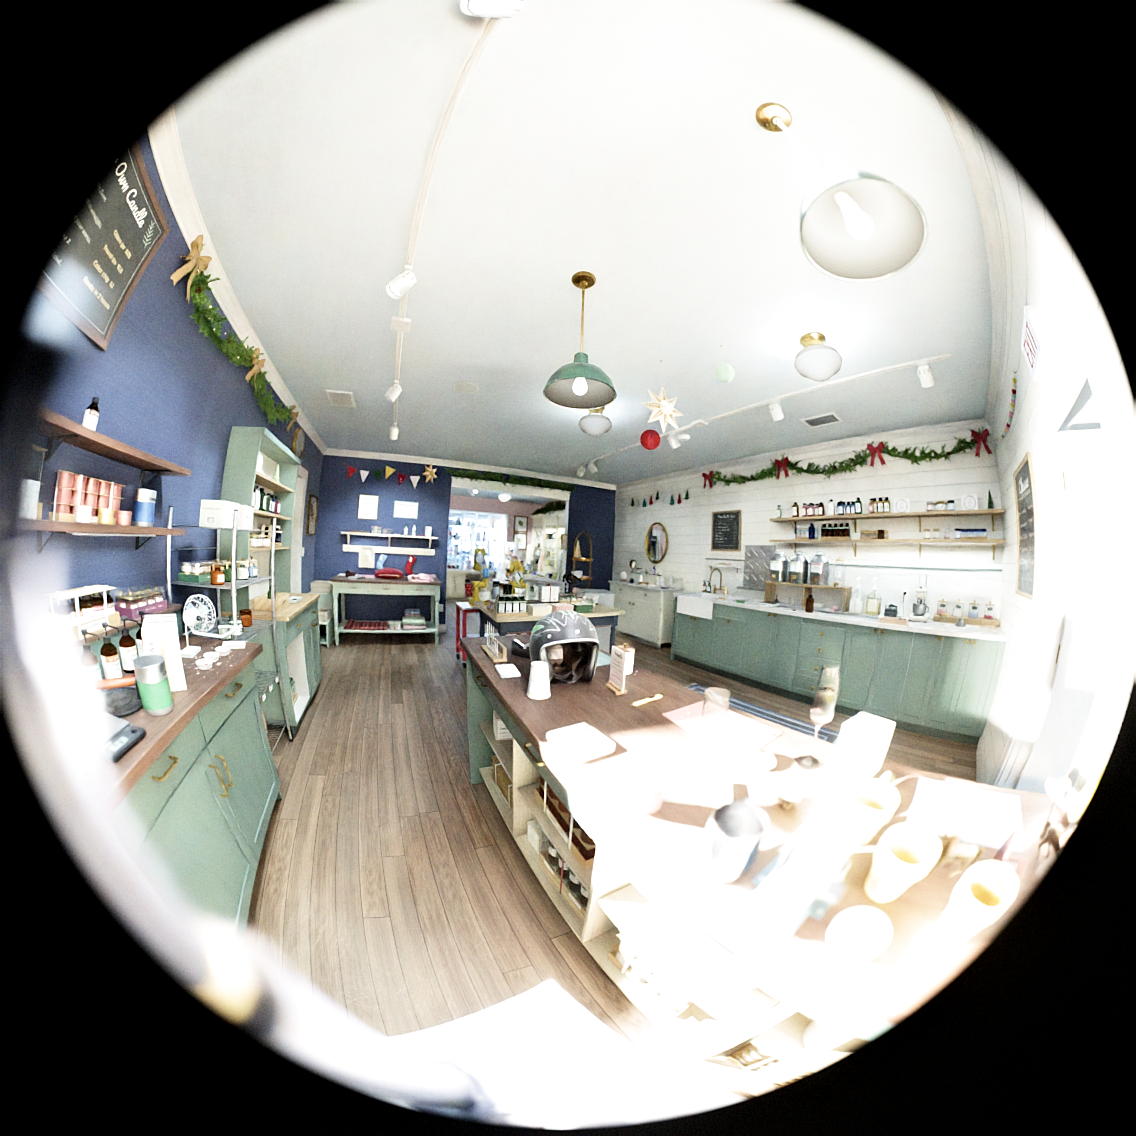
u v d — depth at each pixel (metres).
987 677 0.995
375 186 0.661
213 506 1.057
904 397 1.602
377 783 1.429
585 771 0.627
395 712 2.311
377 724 2.072
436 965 0.458
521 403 2.857
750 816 0.358
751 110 0.320
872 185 0.211
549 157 0.646
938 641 1.455
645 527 5.684
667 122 0.456
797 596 3.197
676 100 0.364
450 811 1.337
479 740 1.632
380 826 1.109
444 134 0.499
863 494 2.560
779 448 3.356
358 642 3.898
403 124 0.426
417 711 2.396
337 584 3.656
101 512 0.376
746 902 0.234
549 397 1.356
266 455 2.047
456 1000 0.328
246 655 0.936
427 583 4.174
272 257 0.824
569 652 1.272
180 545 1.019
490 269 1.238
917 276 0.633
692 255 1.060
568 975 0.482
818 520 3.006
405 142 0.503
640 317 1.572
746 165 0.545
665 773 0.482
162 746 0.316
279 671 1.563
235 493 1.485
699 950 0.310
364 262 1.061
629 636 5.284
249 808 0.680
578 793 0.569
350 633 4.227
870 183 0.209
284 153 0.347
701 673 3.589
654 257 1.114
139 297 0.326
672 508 5.130
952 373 1.073
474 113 0.441
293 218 0.665
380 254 1.035
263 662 1.555
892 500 2.273
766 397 2.254
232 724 0.765
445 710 2.491
